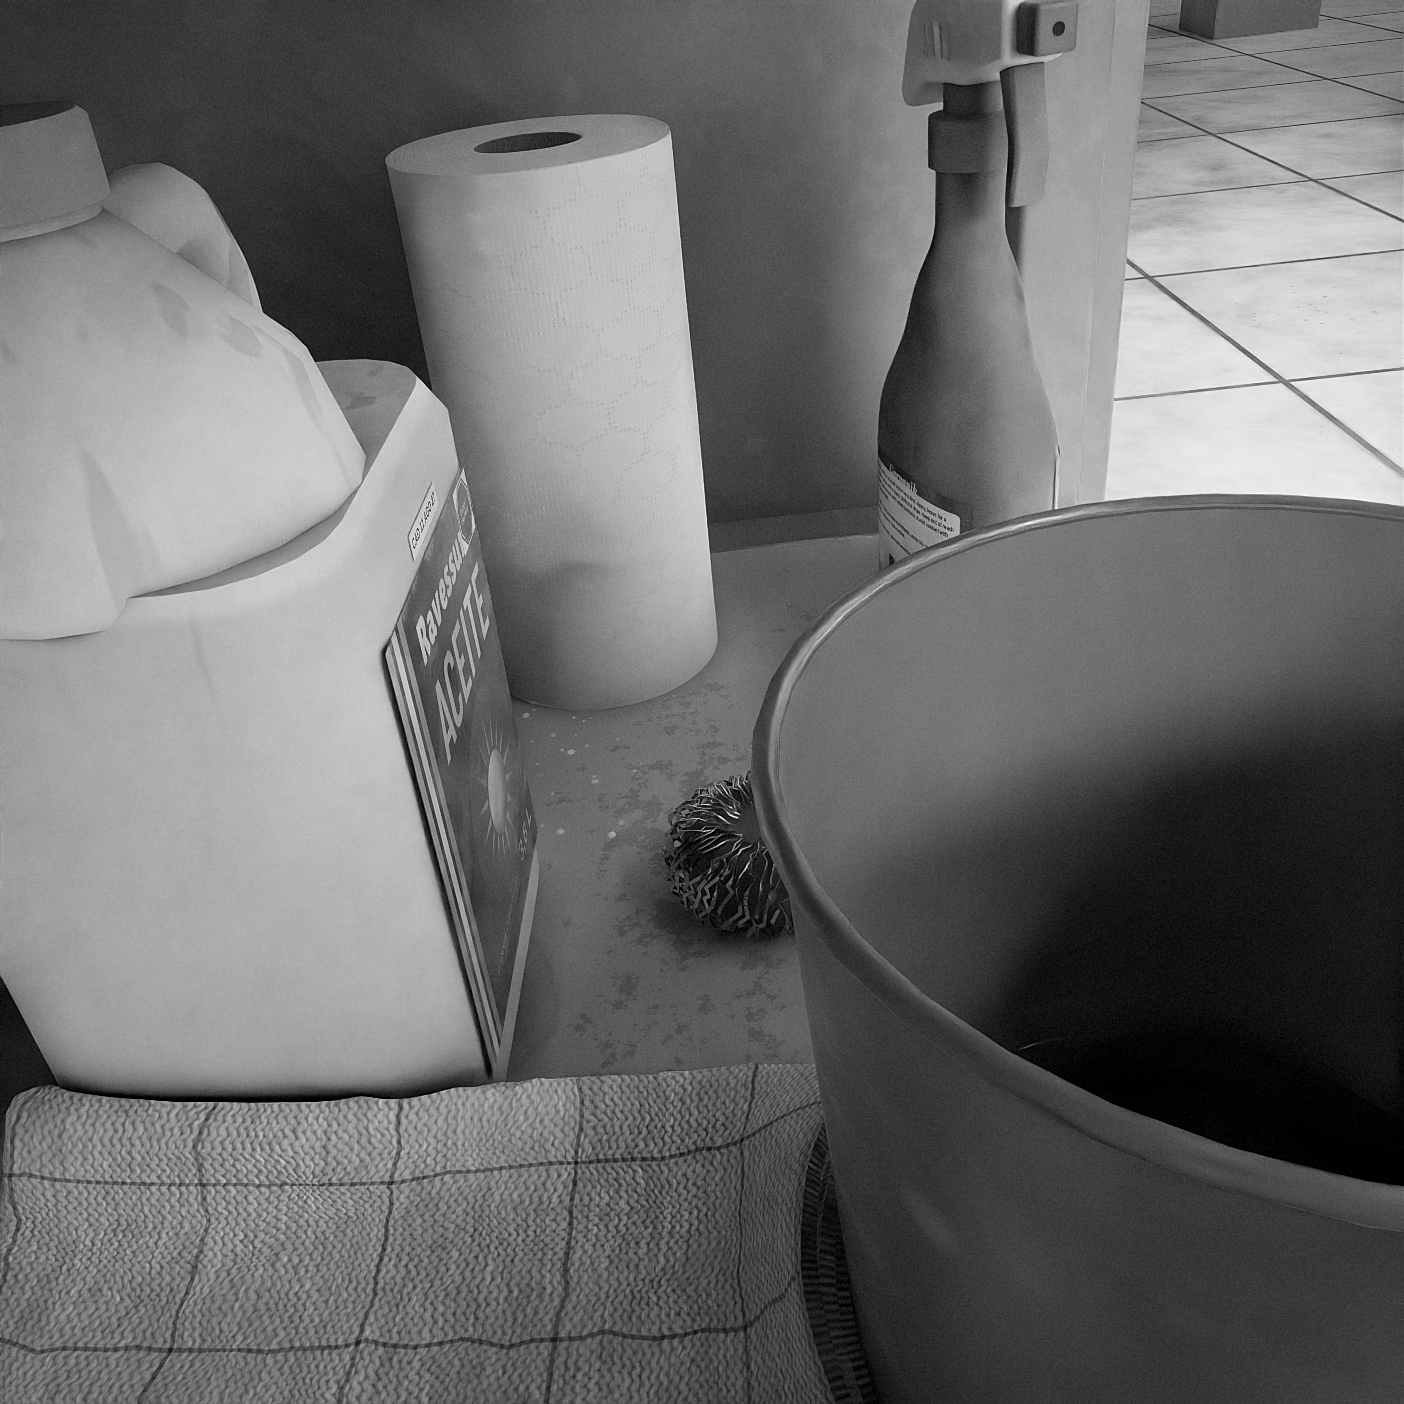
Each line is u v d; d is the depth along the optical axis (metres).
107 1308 0.336
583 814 0.520
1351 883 0.312
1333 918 0.319
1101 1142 0.153
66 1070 0.347
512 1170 0.351
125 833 0.298
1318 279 1.617
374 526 0.305
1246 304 1.564
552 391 0.502
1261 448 1.219
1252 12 3.220
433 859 0.331
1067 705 0.306
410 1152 0.341
